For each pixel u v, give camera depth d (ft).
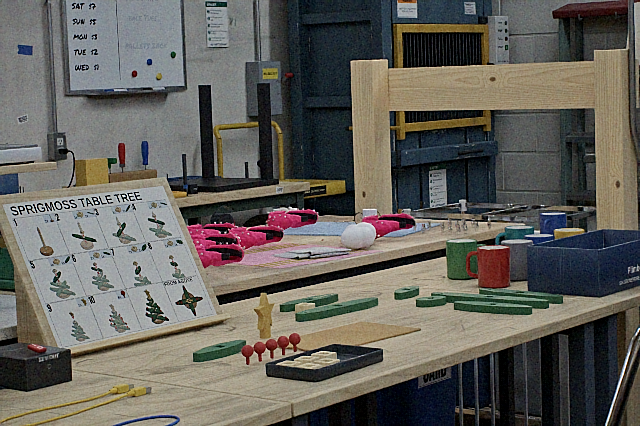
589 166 23.891
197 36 21.787
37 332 8.803
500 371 14.006
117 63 20.480
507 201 24.957
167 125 21.350
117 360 8.516
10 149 10.696
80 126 20.030
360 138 15.495
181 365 8.300
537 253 10.455
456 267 11.240
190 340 9.080
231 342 8.676
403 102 15.452
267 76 22.639
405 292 10.419
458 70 14.972
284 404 7.225
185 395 7.511
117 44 20.469
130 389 7.532
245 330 9.367
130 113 20.760
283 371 7.826
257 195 19.396
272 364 7.874
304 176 22.993
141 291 9.269
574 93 14.146
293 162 23.096
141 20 20.818
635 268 10.587
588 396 9.882
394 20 21.984
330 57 22.723
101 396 7.516
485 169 24.105
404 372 8.007
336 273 11.834
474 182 23.855
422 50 24.745
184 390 7.632
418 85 15.308
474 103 14.887
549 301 9.995
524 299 9.886
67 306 8.784
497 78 14.684
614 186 13.644
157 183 9.835
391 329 9.134
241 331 9.336
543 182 24.469
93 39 20.114
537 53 24.308
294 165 23.089
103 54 20.268
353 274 12.013
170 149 21.414
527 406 14.670
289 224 13.656
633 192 13.748
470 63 23.571
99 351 8.820
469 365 16.242
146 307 9.236
